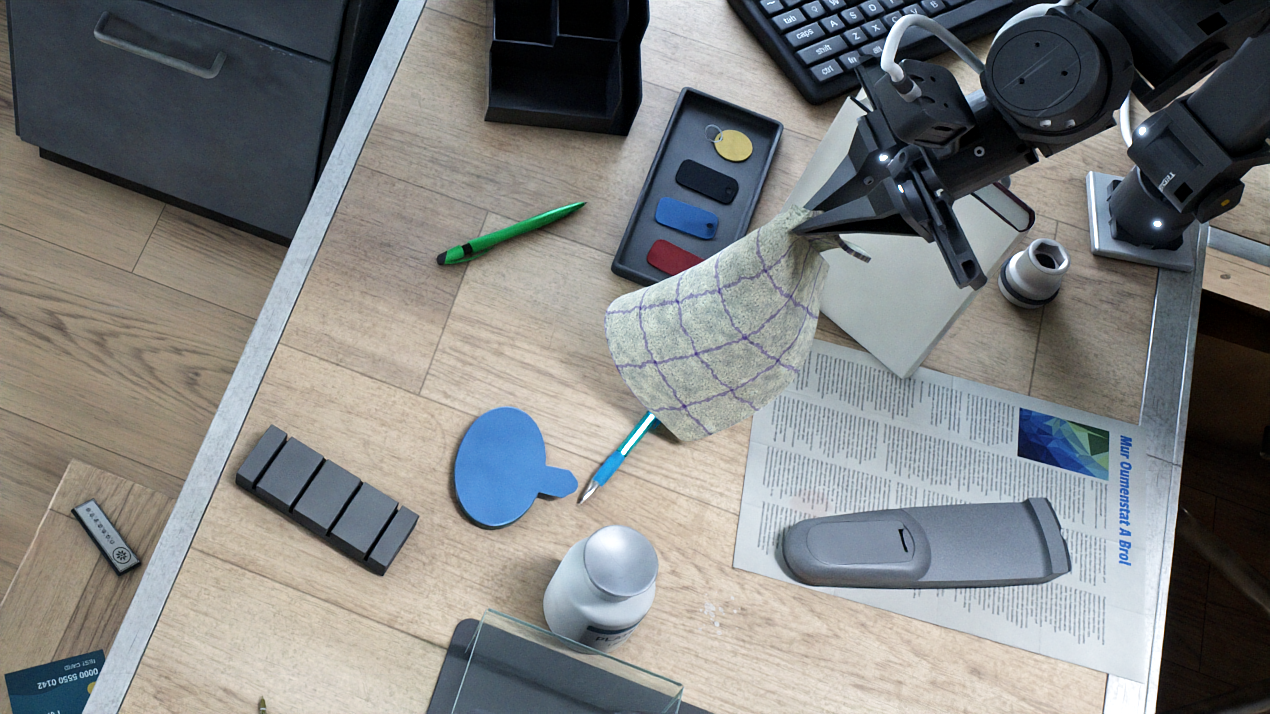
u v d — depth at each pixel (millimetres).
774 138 1526
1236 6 1073
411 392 1392
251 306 2362
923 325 1364
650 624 1300
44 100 2238
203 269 2388
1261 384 2188
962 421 1401
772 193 1509
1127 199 1469
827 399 1405
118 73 2129
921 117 1076
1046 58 1058
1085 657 1302
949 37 1111
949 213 1149
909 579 1307
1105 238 1489
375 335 1417
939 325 1351
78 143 2288
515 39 1580
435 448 1367
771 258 1223
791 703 1274
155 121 2180
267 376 1393
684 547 1334
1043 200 1519
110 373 2299
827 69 1558
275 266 2396
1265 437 1850
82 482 1632
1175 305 1469
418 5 1600
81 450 2239
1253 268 1502
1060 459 1387
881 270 1367
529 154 1519
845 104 1303
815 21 1591
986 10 1603
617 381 1406
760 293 1243
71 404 2272
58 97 2220
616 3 1544
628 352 1350
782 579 1323
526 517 1340
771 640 1298
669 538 1337
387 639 1285
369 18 2003
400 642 1284
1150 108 1100
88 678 1535
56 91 2211
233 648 1275
